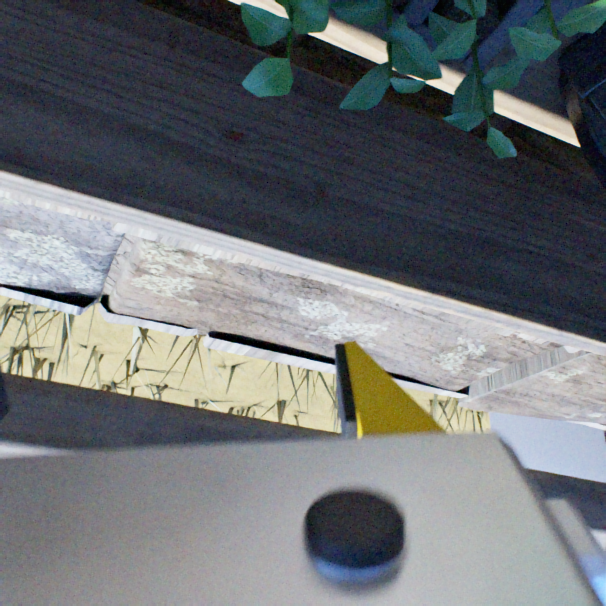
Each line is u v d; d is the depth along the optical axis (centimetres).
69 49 46.2
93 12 48.5
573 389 86.0
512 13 42.2
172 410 21.1
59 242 63.0
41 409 19.4
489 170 60.9
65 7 47.6
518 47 31.6
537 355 82.3
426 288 51.3
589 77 46.0
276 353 81.6
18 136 41.7
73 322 277.1
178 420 21.0
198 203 45.4
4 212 59.0
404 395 10.6
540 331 56.2
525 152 85.0
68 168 42.2
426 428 9.5
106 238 62.1
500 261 56.3
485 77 38.4
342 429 11.4
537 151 86.3
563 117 55.5
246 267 64.0
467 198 57.9
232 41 53.5
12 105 42.4
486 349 79.3
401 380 87.7
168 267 64.9
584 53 47.1
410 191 55.1
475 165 60.3
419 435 5.0
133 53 48.5
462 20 41.7
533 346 77.2
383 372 11.6
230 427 21.7
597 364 78.2
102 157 43.7
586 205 65.2
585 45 47.2
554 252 60.0
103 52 47.3
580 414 95.0
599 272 61.6
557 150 88.6
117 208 43.0
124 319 75.8
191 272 65.8
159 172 45.1
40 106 43.3
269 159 49.9
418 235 53.4
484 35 42.7
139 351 297.6
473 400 91.7
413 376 87.9
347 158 53.5
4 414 13.3
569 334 56.5
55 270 68.3
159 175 45.0
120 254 66.6
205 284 68.1
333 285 67.8
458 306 52.9
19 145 41.4
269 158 49.9
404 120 58.6
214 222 45.3
